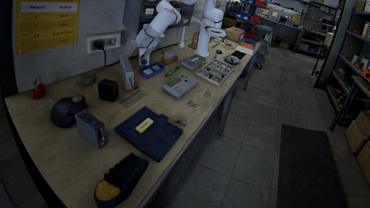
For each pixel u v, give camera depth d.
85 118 0.149
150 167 0.181
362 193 0.539
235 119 1.176
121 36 0.477
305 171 0.736
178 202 0.327
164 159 0.219
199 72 0.747
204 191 0.432
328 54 2.367
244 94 1.662
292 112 1.546
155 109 0.363
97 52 0.351
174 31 0.926
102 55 0.375
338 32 2.371
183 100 0.484
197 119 0.421
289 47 4.502
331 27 4.690
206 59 0.940
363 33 1.818
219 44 1.314
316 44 4.744
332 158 0.887
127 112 0.283
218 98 0.601
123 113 0.270
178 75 0.595
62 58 0.216
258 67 2.562
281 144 0.999
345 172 0.734
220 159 0.688
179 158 0.245
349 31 2.236
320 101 1.933
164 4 0.534
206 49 0.987
